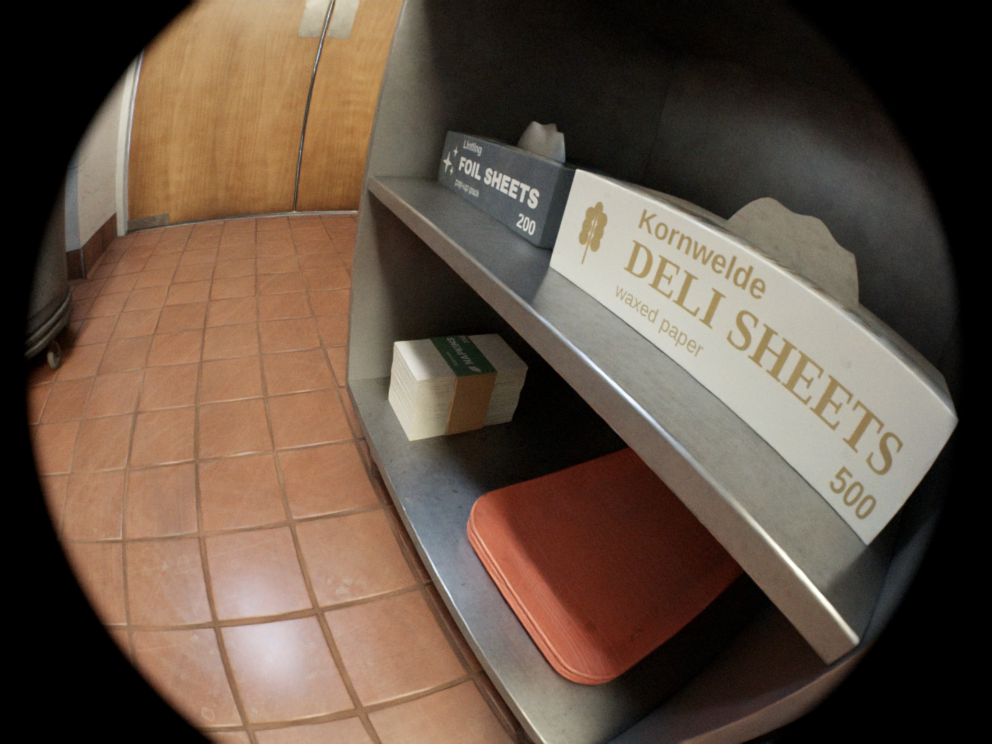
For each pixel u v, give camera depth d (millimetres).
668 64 573
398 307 623
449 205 411
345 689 398
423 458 556
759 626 309
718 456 163
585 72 528
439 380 543
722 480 150
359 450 771
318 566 548
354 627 483
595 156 631
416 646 483
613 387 194
